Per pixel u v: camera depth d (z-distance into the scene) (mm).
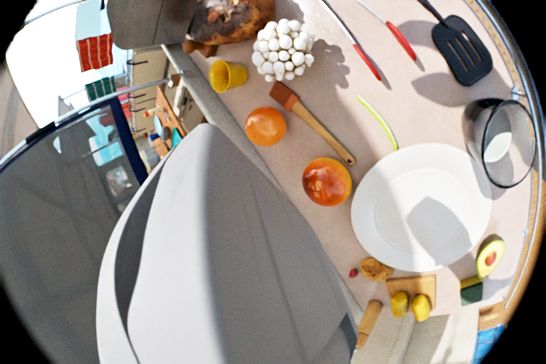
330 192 273
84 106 227
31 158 117
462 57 75
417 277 245
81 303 130
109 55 805
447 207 169
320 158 295
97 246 210
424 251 219
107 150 245
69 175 184
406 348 618
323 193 279
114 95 282
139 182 296
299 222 64
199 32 237
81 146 206
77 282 149
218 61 292
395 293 280
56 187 160
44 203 134
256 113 287
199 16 215
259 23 214
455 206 157
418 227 220
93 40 563
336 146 275
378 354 644
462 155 124
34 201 114
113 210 251
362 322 325
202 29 227
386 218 263
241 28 210
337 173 267
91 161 221
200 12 205
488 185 96
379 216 272
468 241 136
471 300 109
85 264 179
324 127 278
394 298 269
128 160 279
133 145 286
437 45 95
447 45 84
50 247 131
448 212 169
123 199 269
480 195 112
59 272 129
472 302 105
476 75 70
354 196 279
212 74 324
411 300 261
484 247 99
